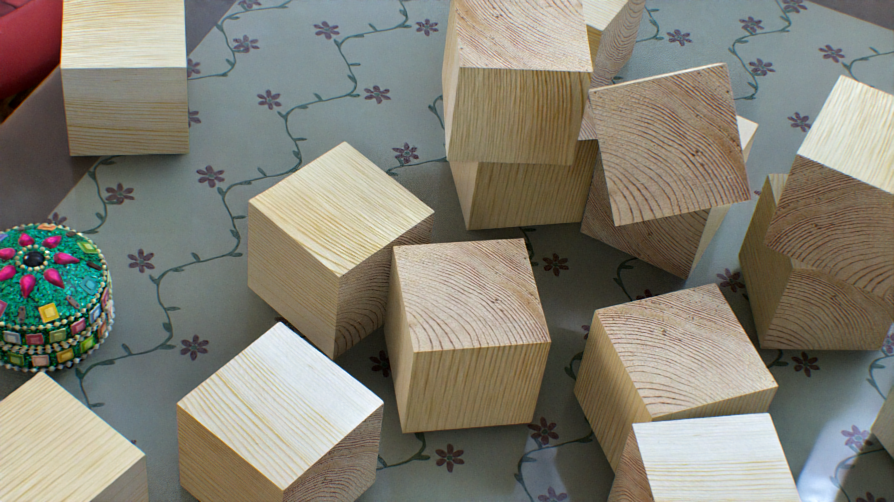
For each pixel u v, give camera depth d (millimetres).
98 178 677
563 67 592
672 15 783
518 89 597
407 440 604
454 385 581
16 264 592
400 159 701
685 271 659
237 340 627
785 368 644
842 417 630
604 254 675
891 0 808
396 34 755
